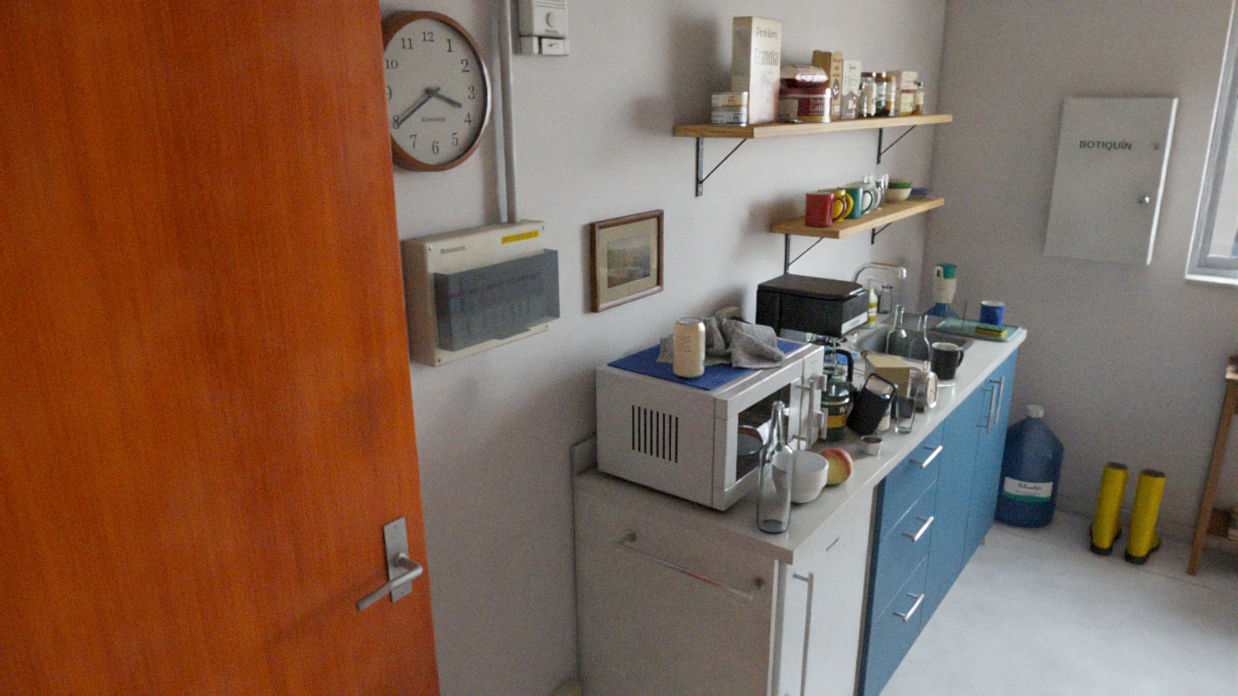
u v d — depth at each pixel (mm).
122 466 950
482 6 1457
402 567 1315
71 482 907
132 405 949
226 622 1094
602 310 1857
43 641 907
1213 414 3137
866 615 2153
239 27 978
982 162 3435
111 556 956
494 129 1531
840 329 2167
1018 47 3248
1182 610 2852
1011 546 3284
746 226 2351
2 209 811
